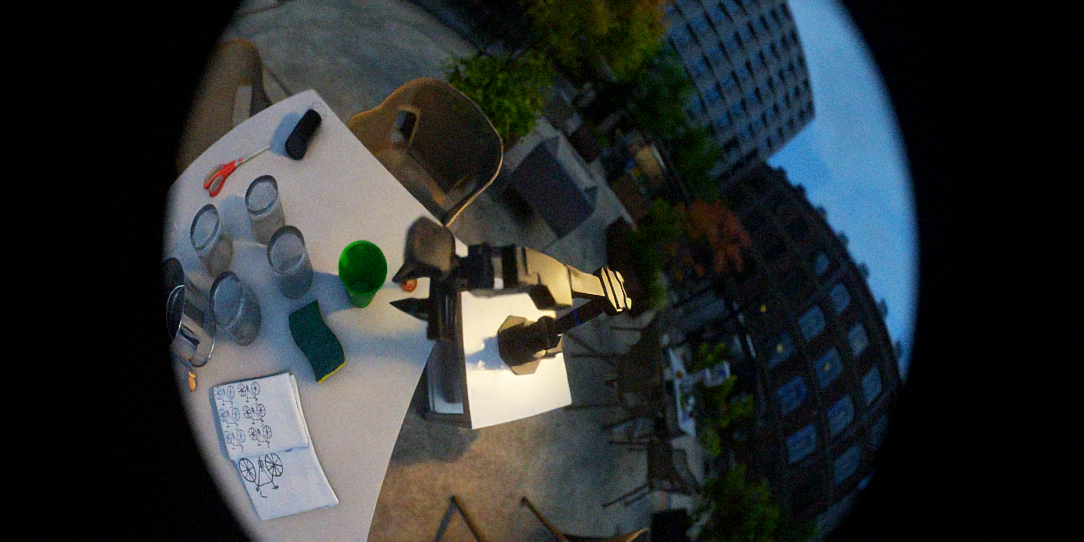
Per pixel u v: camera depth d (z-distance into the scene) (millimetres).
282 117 203
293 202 232
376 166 432
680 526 1161
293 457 92
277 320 161
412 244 184
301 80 669
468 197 849
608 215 5244
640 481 1680
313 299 232
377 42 1570
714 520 936
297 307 202
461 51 3536
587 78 5328
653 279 2982
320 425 161
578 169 5150
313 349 192
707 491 1286
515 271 268
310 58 727
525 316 870
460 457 838
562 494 1080
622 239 3691
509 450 1043
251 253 135
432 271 213
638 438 1907
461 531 592
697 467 3299
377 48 1538
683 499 2177
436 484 677
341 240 311
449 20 3964
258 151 145
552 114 5247
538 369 790
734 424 5897
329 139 330
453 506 658
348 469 160
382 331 320
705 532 880
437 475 707
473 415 530
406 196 478
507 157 2634
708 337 8038
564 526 929
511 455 1032
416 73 1953
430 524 528
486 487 827
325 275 265
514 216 2158
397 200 453
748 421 5435
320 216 282
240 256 111
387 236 401
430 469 703
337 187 329
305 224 250
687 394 1546
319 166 297
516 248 277
